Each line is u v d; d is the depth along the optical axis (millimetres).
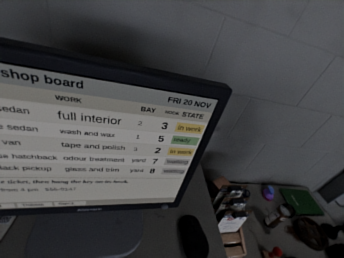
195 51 500
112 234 401
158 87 215
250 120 702
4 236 359
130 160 278
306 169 1007
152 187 332
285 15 473
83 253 361
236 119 688
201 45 492
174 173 320
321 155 935
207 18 452
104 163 271
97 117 222
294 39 519
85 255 360
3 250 343
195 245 414
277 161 913
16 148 224
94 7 405
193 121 257
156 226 457
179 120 251
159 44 475
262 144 807
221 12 448
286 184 1089
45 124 213
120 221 426
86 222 405
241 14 457
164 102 228
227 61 532
